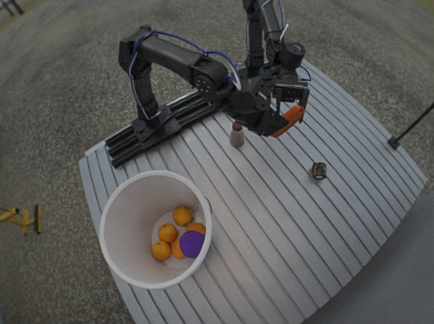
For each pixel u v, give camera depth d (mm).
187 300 554
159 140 781
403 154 747
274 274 582
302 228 641
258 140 801
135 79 501
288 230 641
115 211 456
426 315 274
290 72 542
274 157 764
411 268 493
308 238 625
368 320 443
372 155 756
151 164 787
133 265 438
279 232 640
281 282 568
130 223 524
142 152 797
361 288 657
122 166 775
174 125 808
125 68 462
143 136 779
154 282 370
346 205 665
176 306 545
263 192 705
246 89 363
